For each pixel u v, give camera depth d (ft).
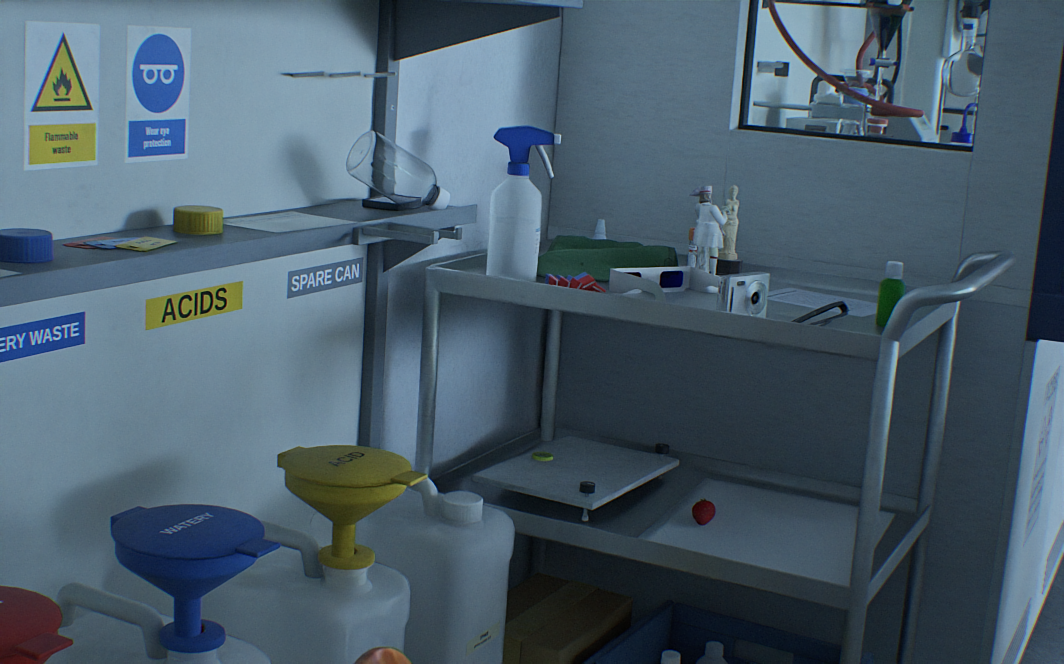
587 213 7.897
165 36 4.931
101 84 4.692
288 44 5.569
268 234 5.012
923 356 7.153
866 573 5.796
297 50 5.627
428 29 6.050
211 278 5.357
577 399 8.086
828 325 6.168
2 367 4.482
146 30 4.842
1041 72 6.706
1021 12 6.709
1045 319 6.854
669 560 6.193
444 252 7.025
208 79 5.173
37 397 4.638
